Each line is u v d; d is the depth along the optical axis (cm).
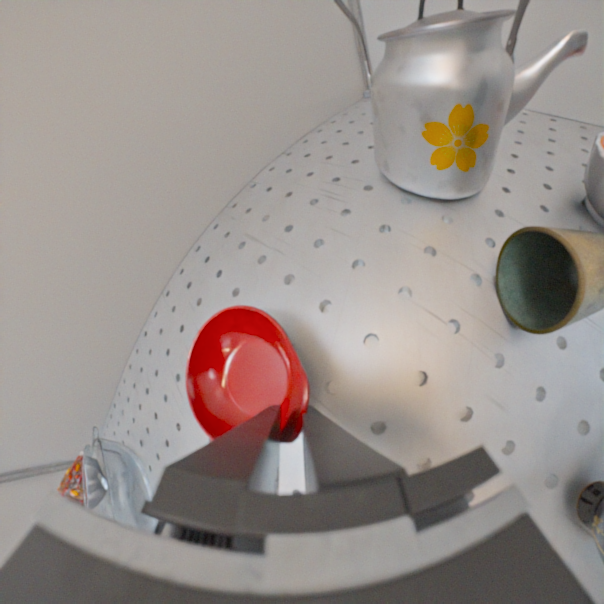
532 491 5.2
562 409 6.2
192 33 9.7
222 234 28.3
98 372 25.4
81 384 22.7
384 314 15.2
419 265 15.3
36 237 10.8
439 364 12.1
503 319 10.7
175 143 18.7
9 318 10.5
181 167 21.7
